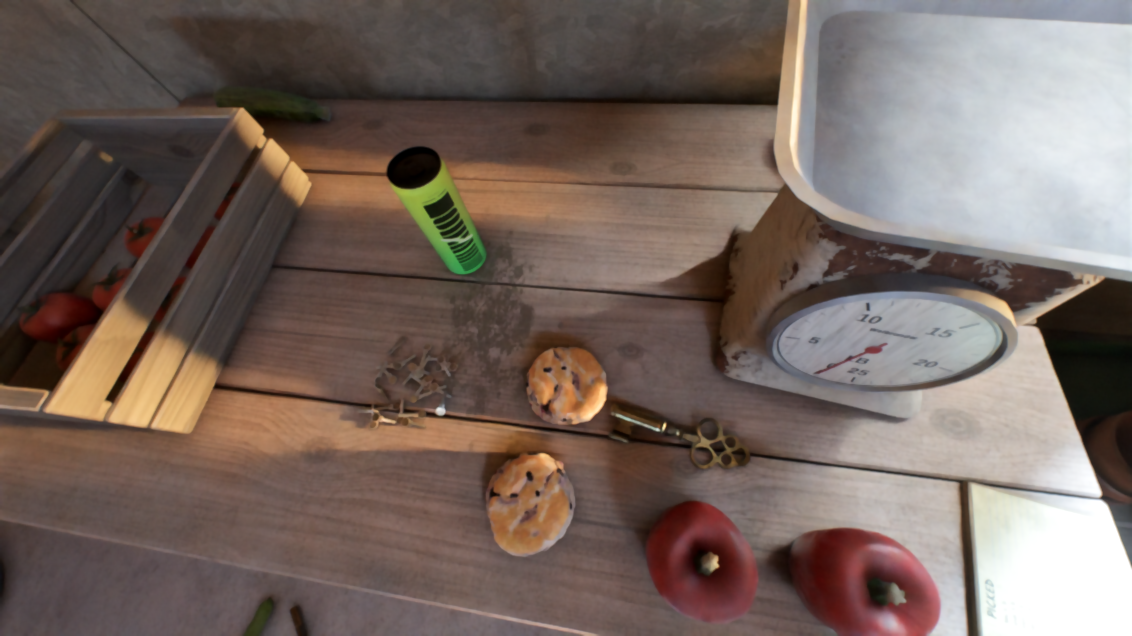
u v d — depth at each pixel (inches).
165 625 41.32
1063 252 5.69
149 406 15.63
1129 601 12.38
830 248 10.38
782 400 15.88
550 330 18.07
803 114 8.08
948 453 14.57
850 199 8.02
